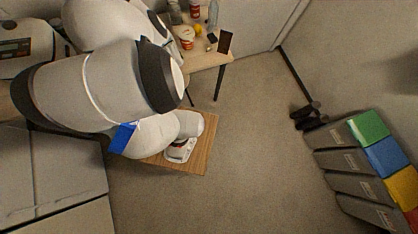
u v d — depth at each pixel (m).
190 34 0.788
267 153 1.483
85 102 0.178
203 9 0.989
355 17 1.070
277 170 1.445
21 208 0.630
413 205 0.924
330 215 1.377
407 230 0.938
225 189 1.346
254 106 1.618
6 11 0.678
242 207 1.318
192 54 0.877
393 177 0.964
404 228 0.951
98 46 0.202
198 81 1.633
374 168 0.987
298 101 1.695
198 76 1.651
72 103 0.177
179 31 0.786
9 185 0.618
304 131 1.595
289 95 1.706
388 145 1.031
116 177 1.281
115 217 1.198
